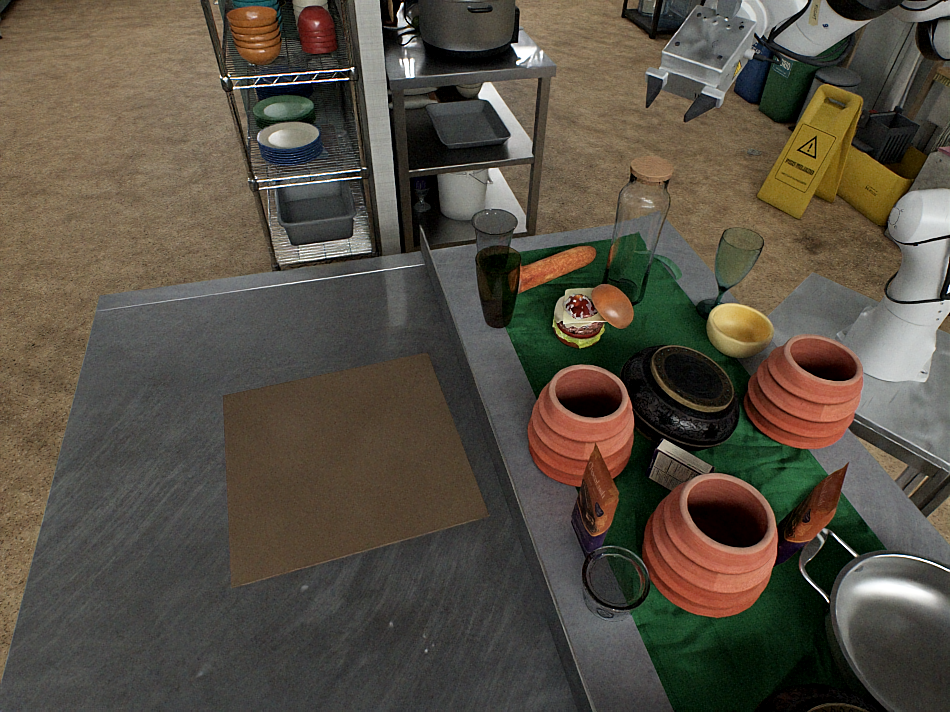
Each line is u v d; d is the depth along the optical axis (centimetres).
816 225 313.2
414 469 97.5
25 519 189.1
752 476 98.0
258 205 234.6
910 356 122.9
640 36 509.9
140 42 479.6
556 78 443.3
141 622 80.3
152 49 469.6
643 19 522.4
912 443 115.4
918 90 342.3
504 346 118.1
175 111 393.8
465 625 80.8
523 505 93.6
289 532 89.4
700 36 77.2
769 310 265.3
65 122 380.0
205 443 100.7
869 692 69.3
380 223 251.4
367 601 82.8
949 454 113.7
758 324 118.1
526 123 390.5
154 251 287.5
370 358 115.2
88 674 75.8
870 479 98.1
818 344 101.8
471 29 215.2
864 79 374.1
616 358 116.2
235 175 338.2
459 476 96.7
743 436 103.6
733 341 111.4
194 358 114.3
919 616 82.2
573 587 84.7
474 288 130.4
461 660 77.7
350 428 103.1
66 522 90.3
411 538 89.4
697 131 386.7
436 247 269.5
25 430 213.0
